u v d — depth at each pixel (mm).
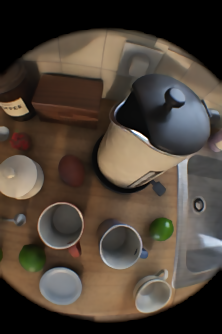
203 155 407
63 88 290
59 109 290
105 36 211
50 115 314
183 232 342
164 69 271
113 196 334
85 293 276
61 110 293
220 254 443
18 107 280
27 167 246
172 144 134
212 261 390
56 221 294
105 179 320
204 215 554
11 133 323
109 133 199
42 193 308
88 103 292
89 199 323
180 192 363
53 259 282
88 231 308
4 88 216
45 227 237
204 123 147
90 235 306
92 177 335
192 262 398
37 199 303
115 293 286
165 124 134
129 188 315
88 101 293
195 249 514
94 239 306
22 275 261
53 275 268
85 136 354
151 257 318
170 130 134
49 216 265
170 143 133
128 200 338
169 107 134
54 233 262
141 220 333
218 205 578
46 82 287
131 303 286
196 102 151
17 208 291
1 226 276
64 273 273
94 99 296
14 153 315
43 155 326
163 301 254
